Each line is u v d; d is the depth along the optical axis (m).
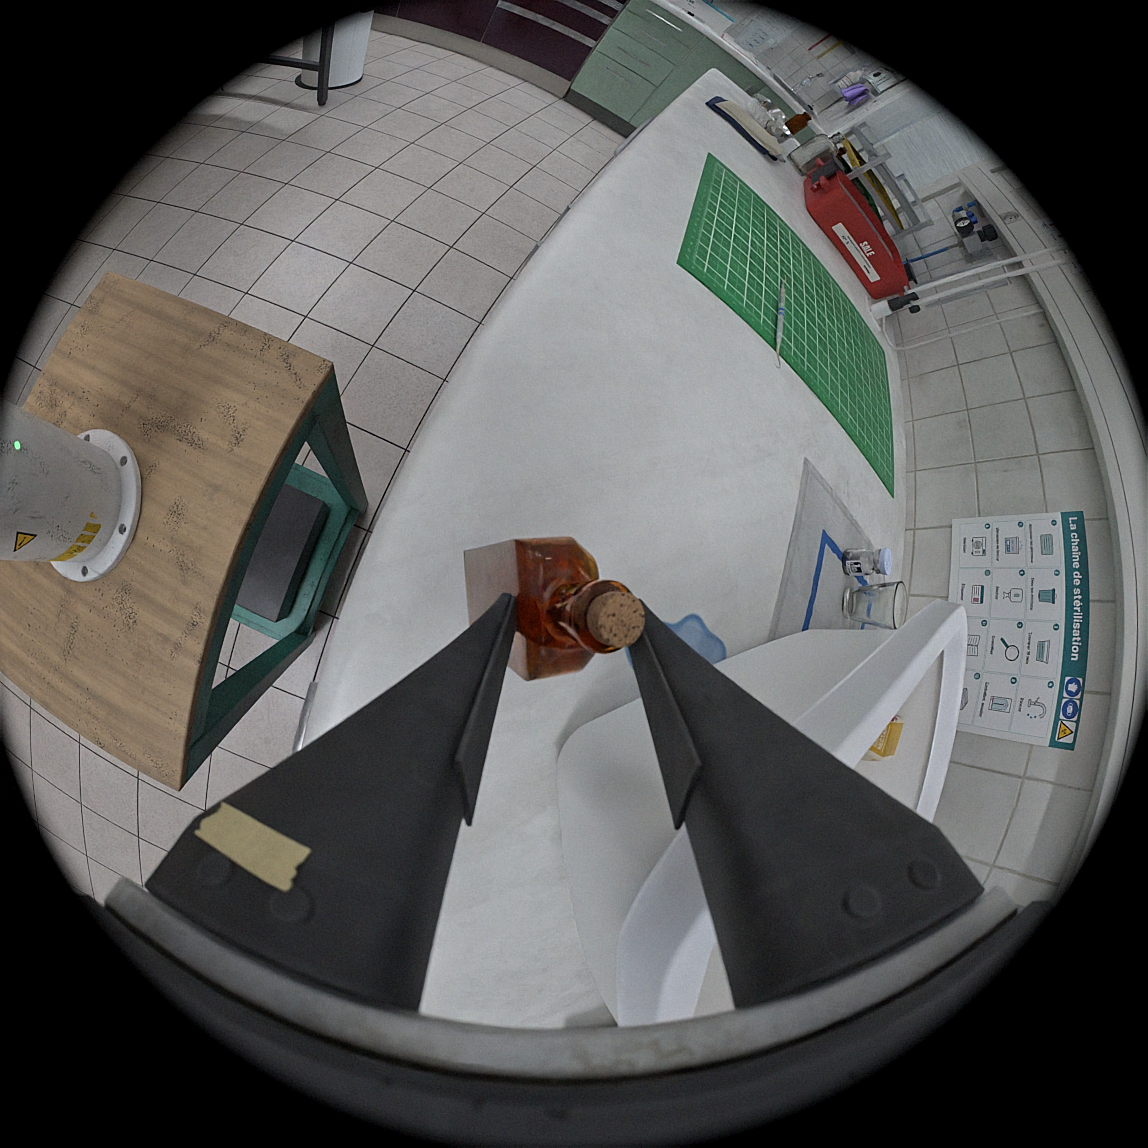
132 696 0.178
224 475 0.224
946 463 0.422
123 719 0.171
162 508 0.198
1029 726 0.222
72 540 0.125
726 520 0.266
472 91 0.987
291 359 0.243
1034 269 0.199
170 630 0.201
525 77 1.085
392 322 0.957
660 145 0.263
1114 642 0.148
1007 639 0.284
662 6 0.512
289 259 0.786
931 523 0.430
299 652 0.700
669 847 0.081
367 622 0.165
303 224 0.786
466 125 0.998
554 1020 0.201
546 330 0.205
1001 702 0.266
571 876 0.180
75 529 0.125
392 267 0.941
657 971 0.064
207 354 0.207
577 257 0.215
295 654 0.657
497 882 0.188
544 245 0.209
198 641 0.213
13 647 0.107
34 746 0.368
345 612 0.165
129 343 0.165
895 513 0.446
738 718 0.059
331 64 0.548
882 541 0.414
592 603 0.091
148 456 0.189
